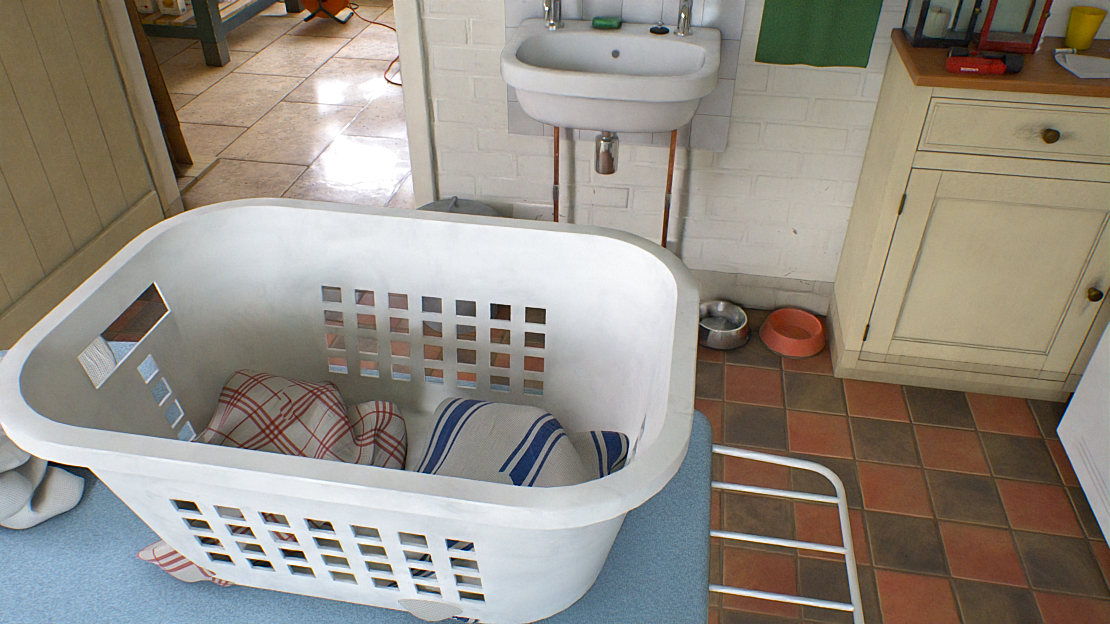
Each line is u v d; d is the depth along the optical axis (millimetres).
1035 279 1978
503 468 710
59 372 633
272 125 3644
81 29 2281
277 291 823
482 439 717
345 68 4230
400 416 769
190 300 779
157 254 744
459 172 2437
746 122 2201
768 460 840
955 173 1856
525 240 760
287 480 512
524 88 1838
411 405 857
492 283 784
